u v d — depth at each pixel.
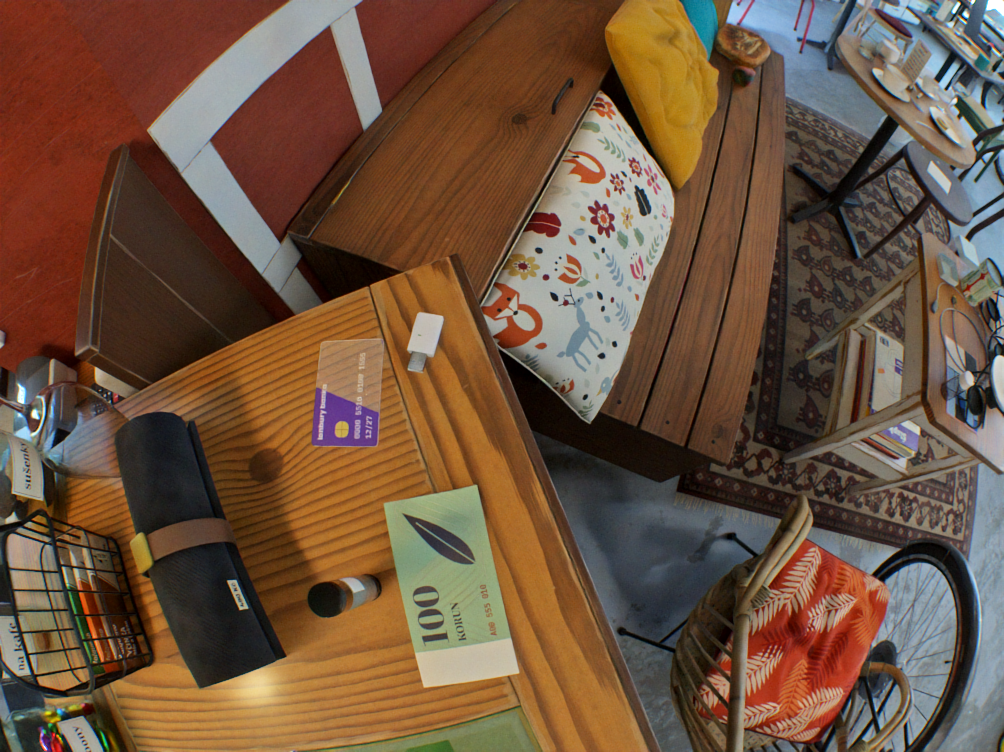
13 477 0.243
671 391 0.890
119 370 0.325
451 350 0.368
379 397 0.358
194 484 0.292
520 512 0.330
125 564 0.312
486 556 0.320
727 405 0.879
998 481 1.171
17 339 0.481
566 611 0.308
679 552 1.196
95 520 0.323
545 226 0.707
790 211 1.542
